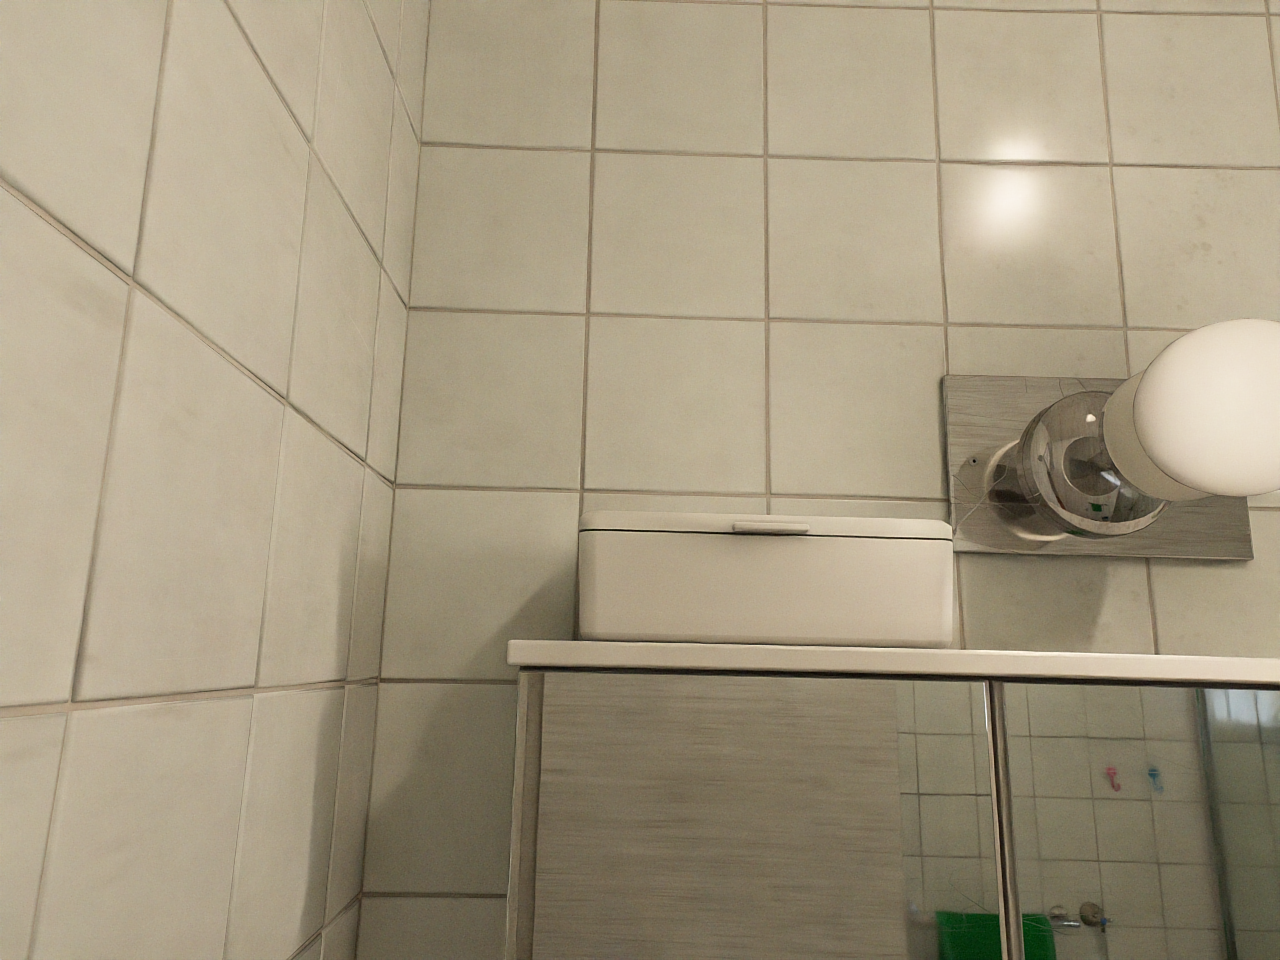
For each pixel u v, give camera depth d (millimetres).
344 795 600
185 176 364
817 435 727
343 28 561
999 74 798
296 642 501
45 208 279
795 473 720
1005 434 722
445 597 692
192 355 373
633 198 765
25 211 270
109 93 311
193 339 373
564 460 717
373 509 651
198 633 384
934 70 800
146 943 351
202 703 390
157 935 359
